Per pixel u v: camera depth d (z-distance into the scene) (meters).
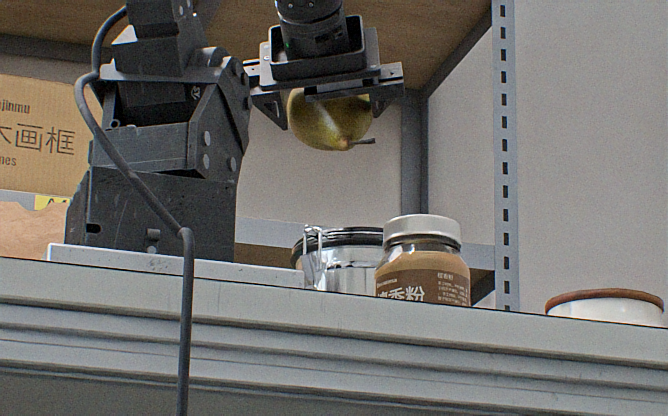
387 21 2.955
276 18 2.952
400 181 3.158
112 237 1.110
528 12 3.349
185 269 1.032
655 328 1.149
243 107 1.231
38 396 1.257
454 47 3.046
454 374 1.116
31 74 3.028
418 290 1.195
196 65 1.201
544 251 3.193
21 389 1.238
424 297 1.193
